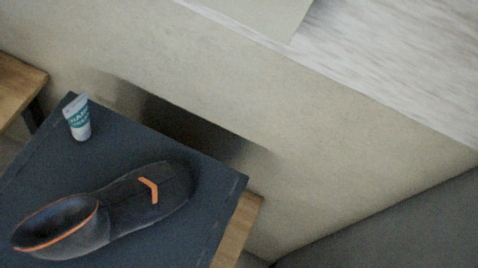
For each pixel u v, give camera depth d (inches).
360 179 35.25
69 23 32.60
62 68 39.41
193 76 32.08
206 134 39.27
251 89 30.58
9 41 39.00
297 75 27.34
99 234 23.91
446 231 27.51
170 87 34.73
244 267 66.87
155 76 34.20
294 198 43.64
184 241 28.47
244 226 44.56
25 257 25.78
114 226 25.08
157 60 32.16
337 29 22.93
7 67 40.45
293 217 48.12
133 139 30.73
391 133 28.57
